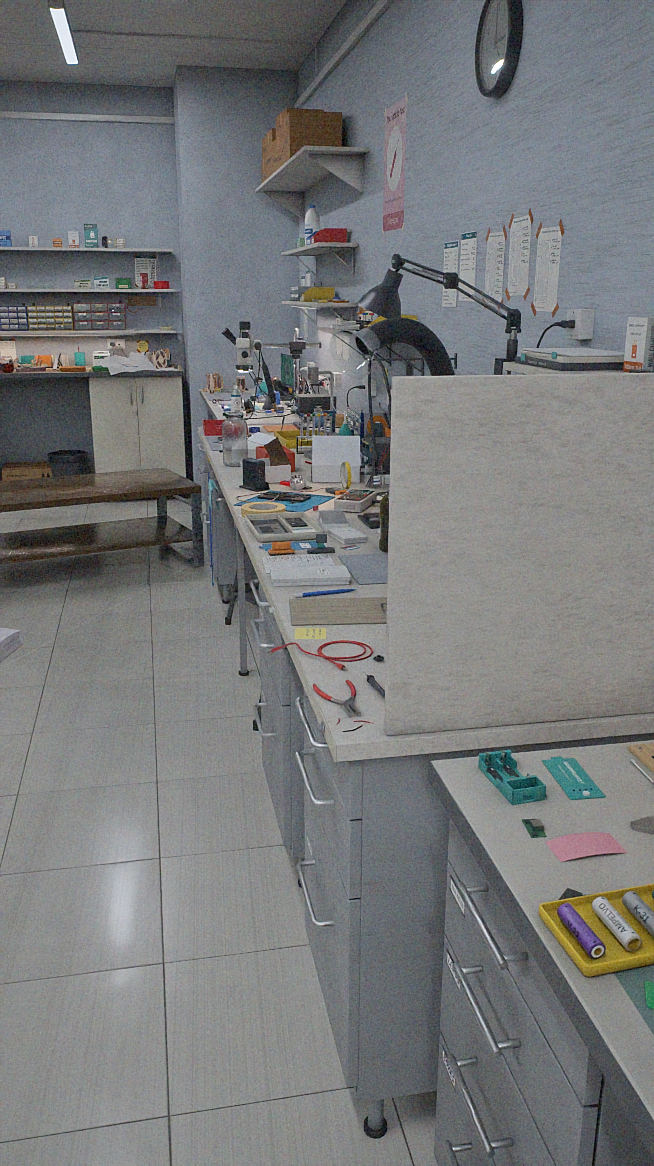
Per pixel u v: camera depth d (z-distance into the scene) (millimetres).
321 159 4287
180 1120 1647
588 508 1321
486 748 1404
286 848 2455
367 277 4377
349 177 4334
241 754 2955
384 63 3885
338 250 4918
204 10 4619
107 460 6384
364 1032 1520
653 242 1938
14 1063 1768
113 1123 1642
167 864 2384
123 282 6623
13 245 6440
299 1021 1871
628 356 1910
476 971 1207
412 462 1251
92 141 6345
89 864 2384
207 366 6288
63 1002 1921
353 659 1647
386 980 1497
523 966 1068
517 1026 1097
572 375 1258
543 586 1344
